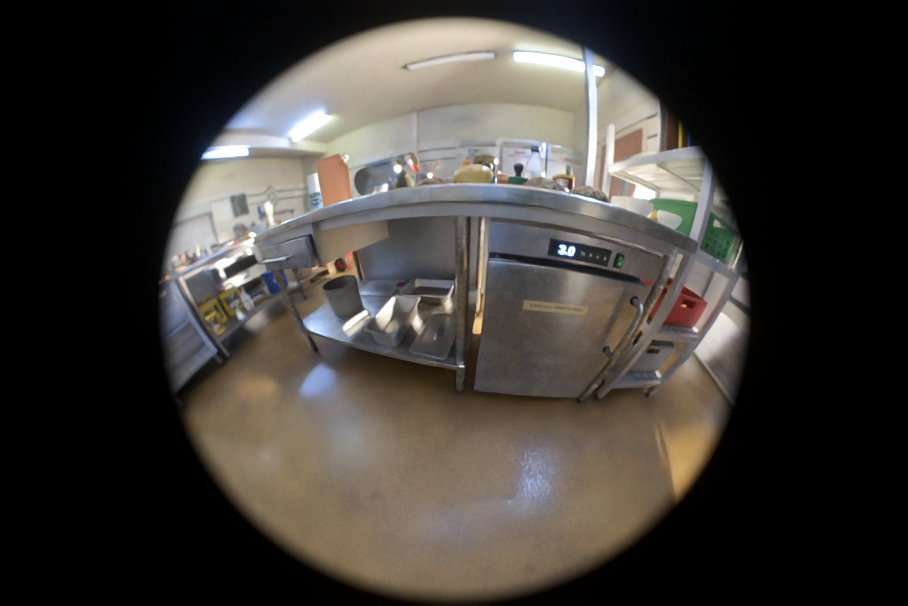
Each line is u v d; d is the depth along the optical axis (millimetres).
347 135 2605
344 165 405
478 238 1039
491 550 239
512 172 2124
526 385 643
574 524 256
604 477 367
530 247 362
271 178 2400
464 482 458
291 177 2956
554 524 278
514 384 652
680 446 299
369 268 1438
